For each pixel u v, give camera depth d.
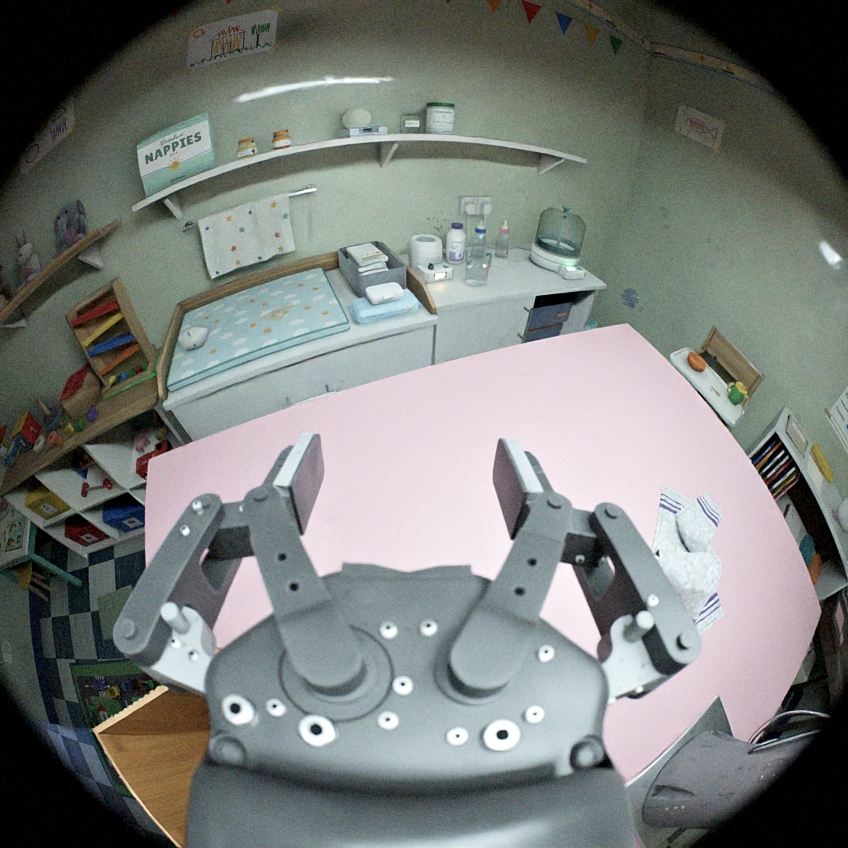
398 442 0.658
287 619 0.050
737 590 0.431
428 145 0.922
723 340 1.112
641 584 0.065
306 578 0.061
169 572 0.059
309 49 0.439
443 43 0.539
